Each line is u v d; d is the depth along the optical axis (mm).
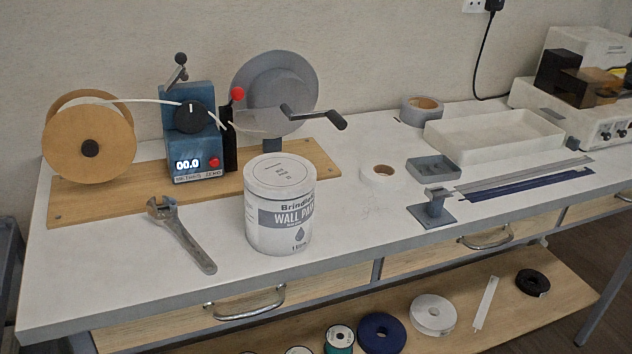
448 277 1616
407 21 1112
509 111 1172
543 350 1664
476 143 1088
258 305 791
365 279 874
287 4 970
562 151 1094
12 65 814
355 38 1081
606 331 1753
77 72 871
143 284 647
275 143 955
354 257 748
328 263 730
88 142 705
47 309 593
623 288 1966
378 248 761
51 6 789
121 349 717
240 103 863
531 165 1023
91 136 715
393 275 904
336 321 1420
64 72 860
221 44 960
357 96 1175
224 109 838
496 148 1000
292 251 717
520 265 1692
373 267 870
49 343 1043
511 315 1481
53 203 769
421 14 1117
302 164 714
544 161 1044
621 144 1157
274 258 714
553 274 1660
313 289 827
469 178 956
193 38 929
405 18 1106
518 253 1750
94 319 600
